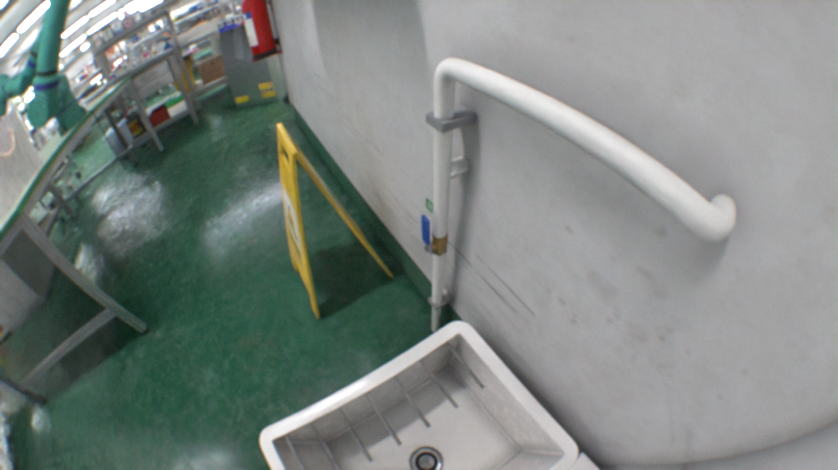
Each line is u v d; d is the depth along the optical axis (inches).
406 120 19.88
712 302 6.33
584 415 16.09
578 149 9.54
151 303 34.19
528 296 16.75
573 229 11.49
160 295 35.47
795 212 3.01
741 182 4.53
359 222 46.32
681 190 5.24
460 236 21.05
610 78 7.06
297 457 14.79
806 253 2.75
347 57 23.47
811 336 2.35
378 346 32.79
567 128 7.46
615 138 6.53
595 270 11.21
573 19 6.93
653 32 5.04
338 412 18.52
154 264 39.74
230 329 33.07
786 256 3.46
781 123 2.80
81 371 21.38
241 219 47.30
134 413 20.98
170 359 28.45
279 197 50.95
